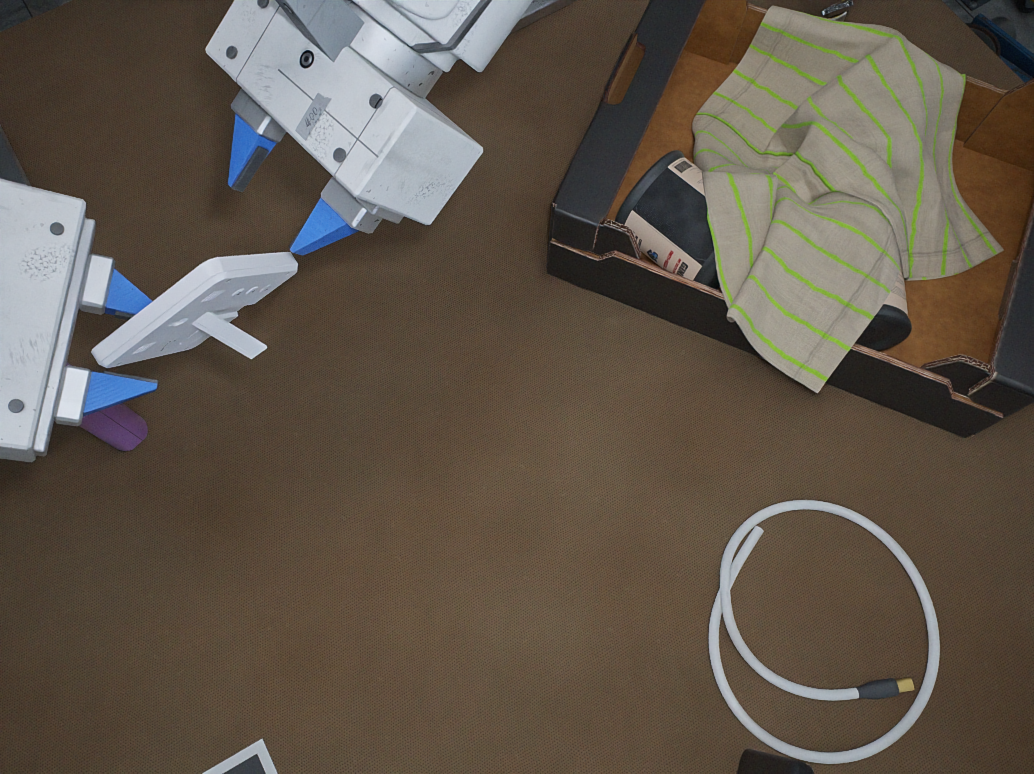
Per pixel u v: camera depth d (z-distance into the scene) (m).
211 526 0.711
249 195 0.819
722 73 0.863
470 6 0.356
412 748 0.654
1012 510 0.719
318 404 0.748
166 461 0.730
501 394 0.752
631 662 0.676
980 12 1.889
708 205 0.708
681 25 0.747
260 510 0.716
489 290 0.786
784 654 0.679
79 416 0.406
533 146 0.840
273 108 0.380
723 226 0.699
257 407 0.747
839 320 0.680
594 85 0.865
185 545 0.706
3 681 0.669
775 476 0.728
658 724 0.661
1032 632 0.685
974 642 0.683
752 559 0.704
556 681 0.671
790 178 0.759
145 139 0.840
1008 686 0.671
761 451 0.735
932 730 0.660
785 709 0.665
